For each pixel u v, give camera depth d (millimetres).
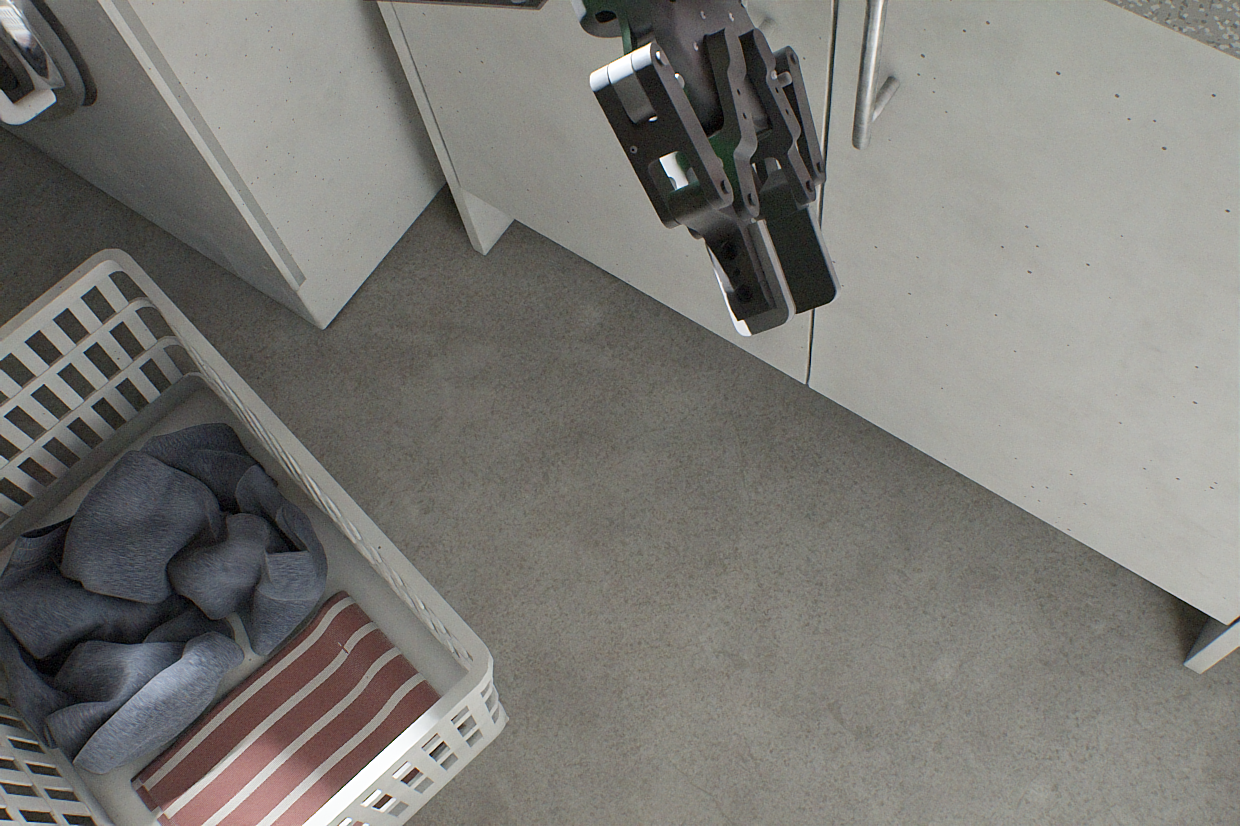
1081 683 1372
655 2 463
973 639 1401
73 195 1738
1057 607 1404
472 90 1266
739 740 1386
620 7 469
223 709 1441
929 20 795
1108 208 838
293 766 1412
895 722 1376
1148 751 1340
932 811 1340
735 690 1406
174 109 1200
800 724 1385
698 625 1436
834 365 1282
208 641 1386
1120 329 940
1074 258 904
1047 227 893
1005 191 889
